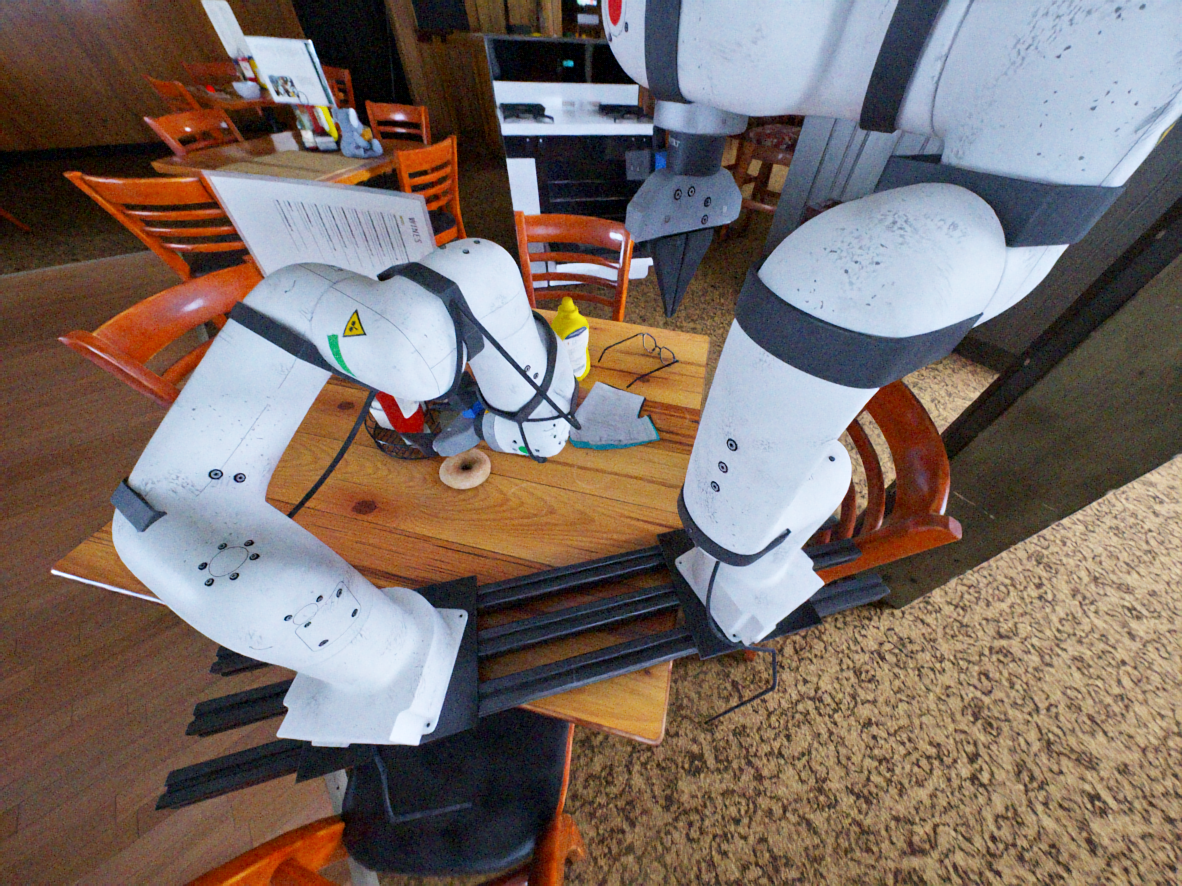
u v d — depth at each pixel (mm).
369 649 340
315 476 673
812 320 153
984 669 1199
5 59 3637
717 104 227
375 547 590
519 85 2254
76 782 951
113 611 1208
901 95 179
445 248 301
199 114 2194
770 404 187
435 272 280
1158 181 1606
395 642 373
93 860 869
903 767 1031
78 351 774
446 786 619
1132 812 995
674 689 1126
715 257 3206
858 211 150
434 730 416
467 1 4752
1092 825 975
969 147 170
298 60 1850
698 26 199
